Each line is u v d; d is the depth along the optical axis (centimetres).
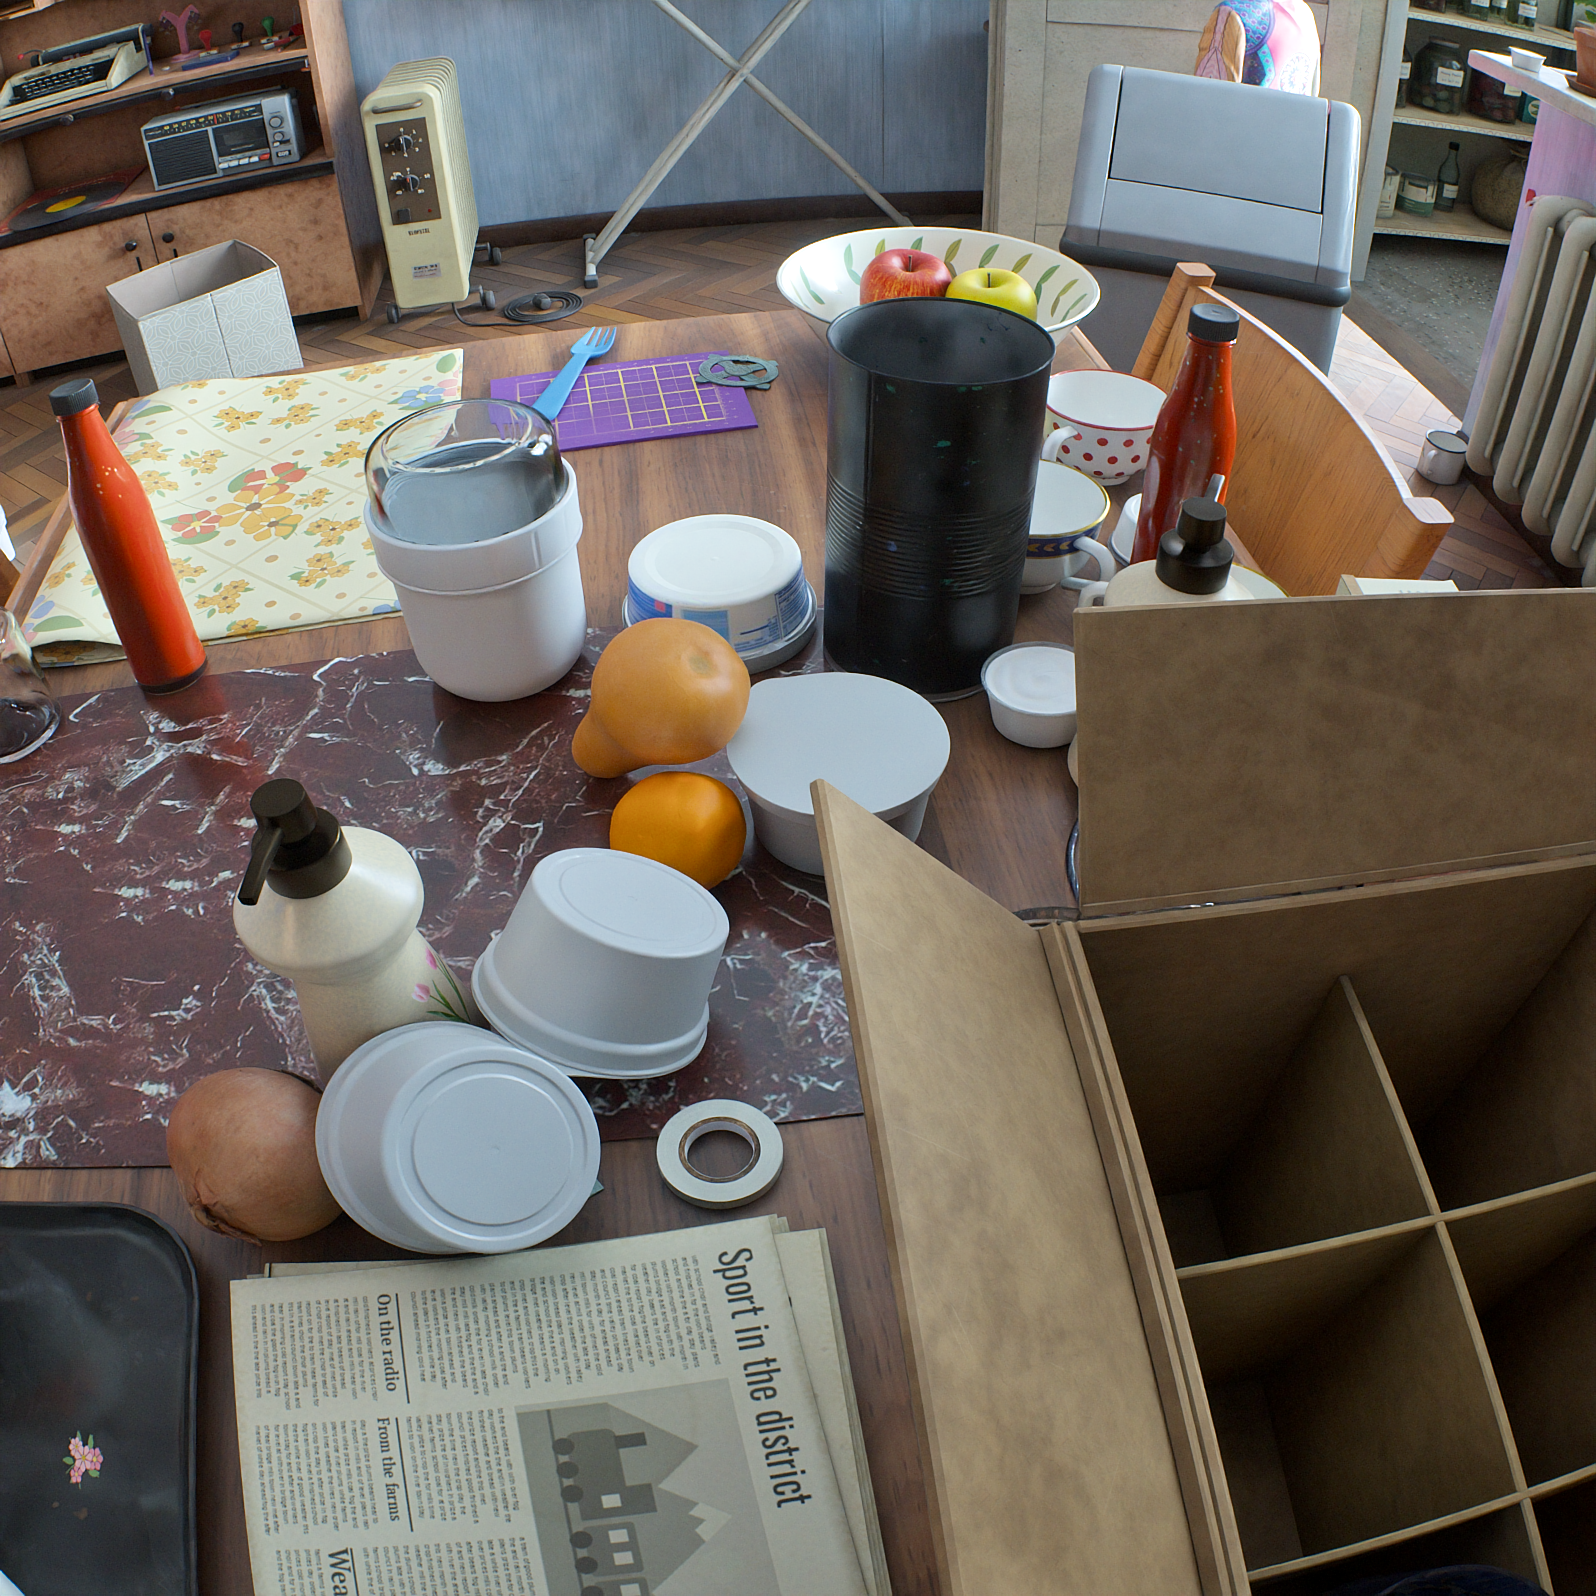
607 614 73.6
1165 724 30.6
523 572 60.5
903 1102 21.6
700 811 54.8
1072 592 74.0
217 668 71.7
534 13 259.6
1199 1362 36.6
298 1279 42.9
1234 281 141.8
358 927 41.6
